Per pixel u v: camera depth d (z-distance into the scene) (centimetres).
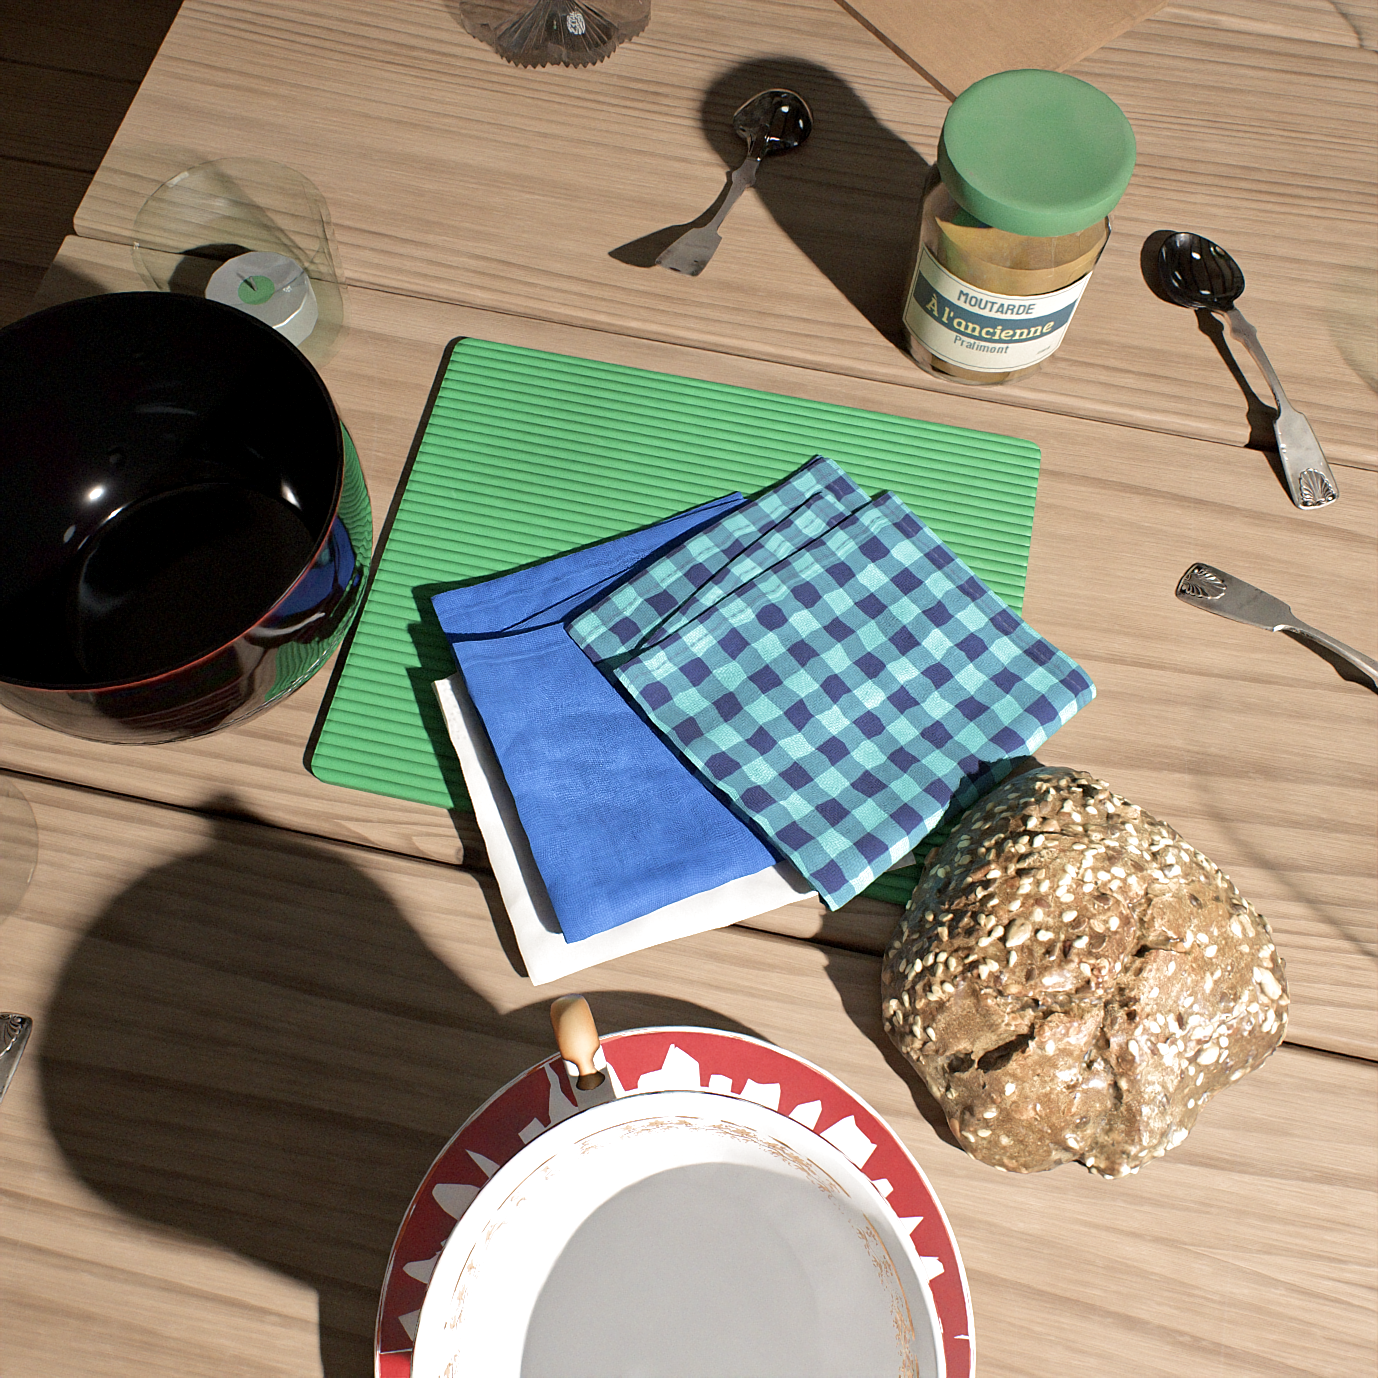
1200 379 48.0
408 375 47.7
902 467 45.9
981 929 36.1
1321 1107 38.0
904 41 54.0
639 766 40.5
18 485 41.0
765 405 46.9
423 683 42.5
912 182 51.6
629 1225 32.7
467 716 41.0
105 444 42.4
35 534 41.7
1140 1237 36.6
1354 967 39.6
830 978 39.3
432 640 43.1
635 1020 38.8
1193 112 53.2
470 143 52.1
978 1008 35.6
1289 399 47.7
